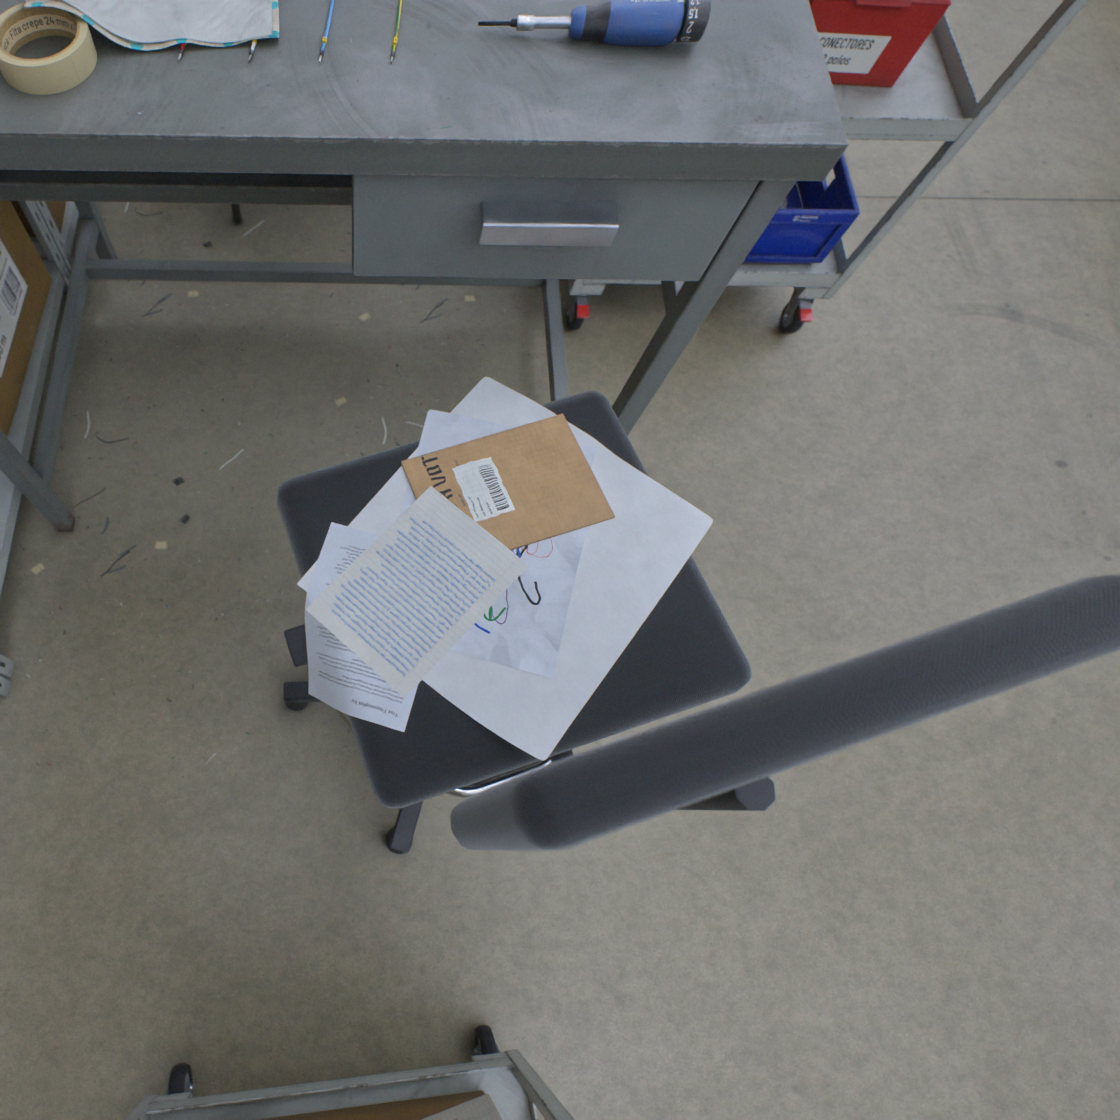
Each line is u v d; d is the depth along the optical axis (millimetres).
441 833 1234
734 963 1163
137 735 1294
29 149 626
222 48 645
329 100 622
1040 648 319
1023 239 1664
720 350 1566
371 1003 1148
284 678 1328
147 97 625
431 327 1593
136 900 1202
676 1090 1105
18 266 1355
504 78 629
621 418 1007
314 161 629
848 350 1564
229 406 1528
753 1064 1116
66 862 1223
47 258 1668
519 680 689
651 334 1582
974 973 1155
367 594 718
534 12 658
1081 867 1208
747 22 651
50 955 1175
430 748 669
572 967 1163
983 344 1566
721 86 624
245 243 1678
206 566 1404
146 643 1352
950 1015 1136
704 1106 1097
